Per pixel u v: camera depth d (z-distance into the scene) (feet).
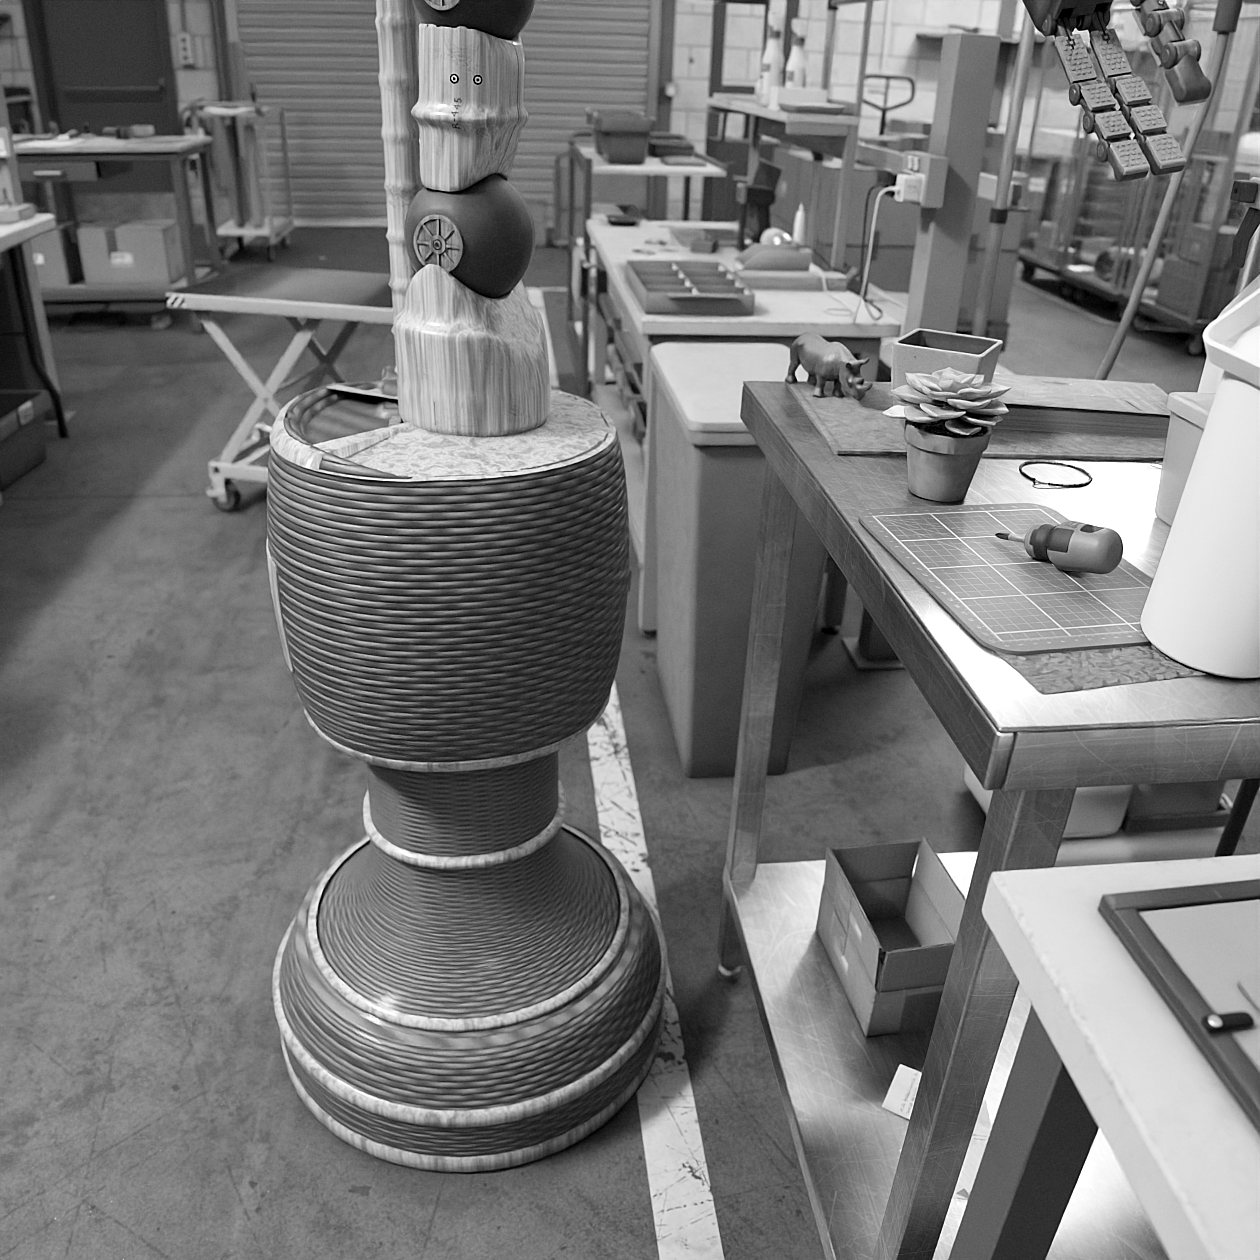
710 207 23.461
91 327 17.001
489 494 3.321
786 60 22.970
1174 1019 1.578
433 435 3.534
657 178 27.698
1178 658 2.193
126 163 16.642
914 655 2.387
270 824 6.274
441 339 3.392
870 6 7.670
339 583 3.418
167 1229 4.060
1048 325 19.435
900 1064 4.095
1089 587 2.500
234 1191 4.221
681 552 6.375
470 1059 4.169
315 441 3.554
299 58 25.321
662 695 7.688
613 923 4.723
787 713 6.628
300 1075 4.526
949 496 2.975
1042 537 2.573
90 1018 4.955
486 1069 4.182
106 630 8.258
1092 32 2.391
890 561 2.619
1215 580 2.081
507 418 3.543
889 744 7.225
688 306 7.315
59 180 15.493
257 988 5.171
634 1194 4.287
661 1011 4.921
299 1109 4.578
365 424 3.727
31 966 5.218
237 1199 4.190
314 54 25.316
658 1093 4.724
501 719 3.687
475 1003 4.269
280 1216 4.137
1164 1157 1.369
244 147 26.092
